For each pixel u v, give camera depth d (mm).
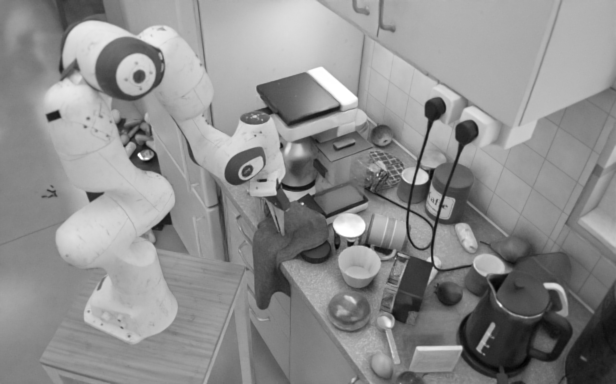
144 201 1018
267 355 2216
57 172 3039
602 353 1017
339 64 1788
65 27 3905
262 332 2070
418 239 1491
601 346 1020
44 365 1184
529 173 1351
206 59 1504
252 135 1167
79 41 848
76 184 932
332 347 1427
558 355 1113
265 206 1493
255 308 2031
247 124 1166
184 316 1272
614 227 1249
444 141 1596
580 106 1147
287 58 1654
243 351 1644
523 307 1066
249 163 1163
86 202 2864
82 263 971
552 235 1354
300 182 1560
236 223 1677
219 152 1166
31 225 2734
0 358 2169
